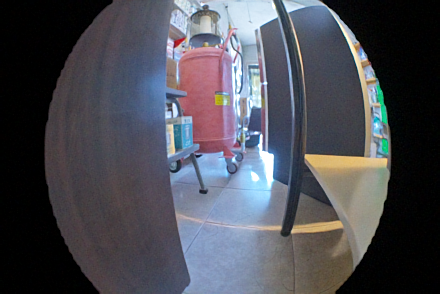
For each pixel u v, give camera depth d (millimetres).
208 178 896
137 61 109
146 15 96
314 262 249
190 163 1204
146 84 128
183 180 871
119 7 52
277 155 778
